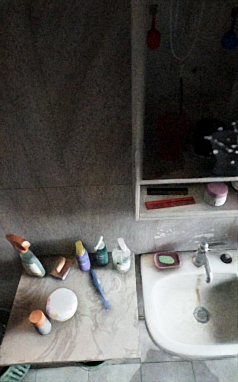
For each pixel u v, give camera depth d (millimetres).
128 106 623
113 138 686
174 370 1458
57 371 1467
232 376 1433
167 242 1048
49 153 713
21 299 937
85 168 756
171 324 1006
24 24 496
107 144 699
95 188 816
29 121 642
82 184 801
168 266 1020
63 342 830
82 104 615
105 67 557
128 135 682
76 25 500
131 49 520
